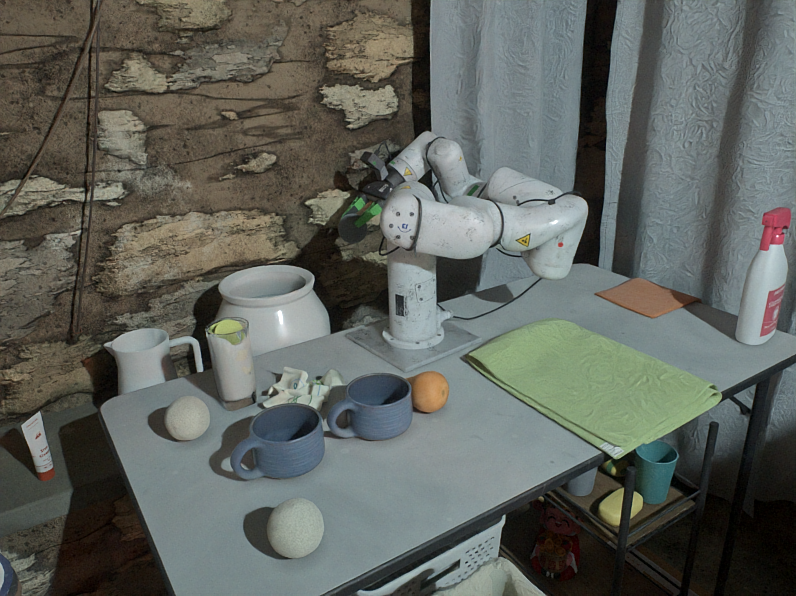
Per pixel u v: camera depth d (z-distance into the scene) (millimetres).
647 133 1715
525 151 1769
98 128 1310
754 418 1334
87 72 1282
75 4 1232
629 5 1704
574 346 1229
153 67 1347
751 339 1260
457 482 913
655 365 1133
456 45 1618
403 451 983
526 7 1638
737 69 1506
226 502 887
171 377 1315
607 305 1466
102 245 1403
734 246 1577
